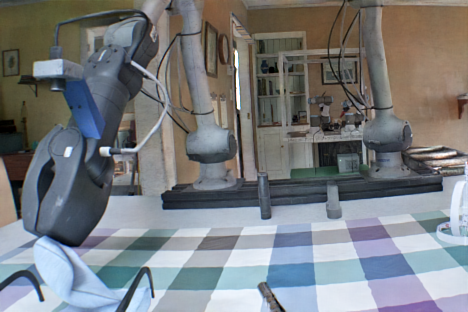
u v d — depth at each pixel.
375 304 0.357
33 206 0.276
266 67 4.821
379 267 0.448
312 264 0.465
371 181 0.784
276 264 0.466
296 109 5.062
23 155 2.665
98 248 0.501
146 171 1.614
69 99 0.311
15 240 0.511
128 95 0.429
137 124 1.610
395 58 4.819
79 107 0.316
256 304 0.363
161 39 1.633
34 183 0.286
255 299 0.374
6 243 0.496
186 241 0.554
